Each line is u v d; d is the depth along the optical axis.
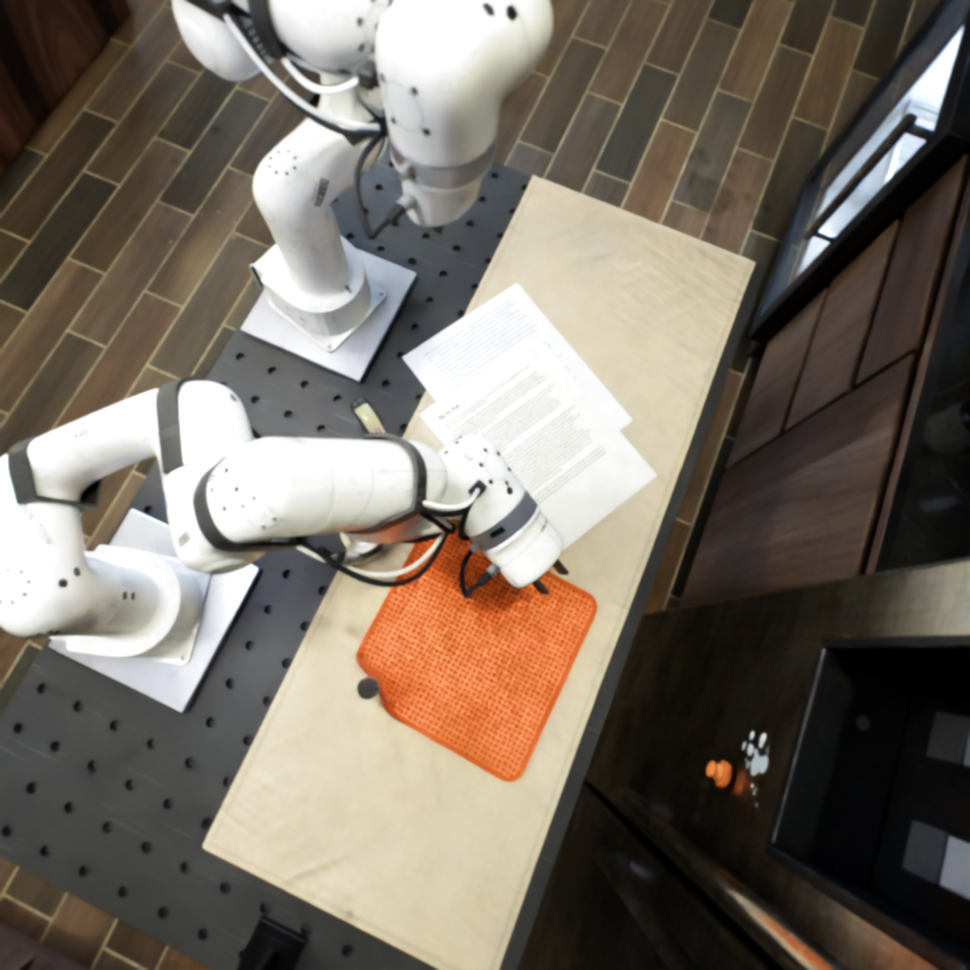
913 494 0.835
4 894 1.467
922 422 0.870
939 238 1.044
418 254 0.992
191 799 0.776
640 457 0.913
